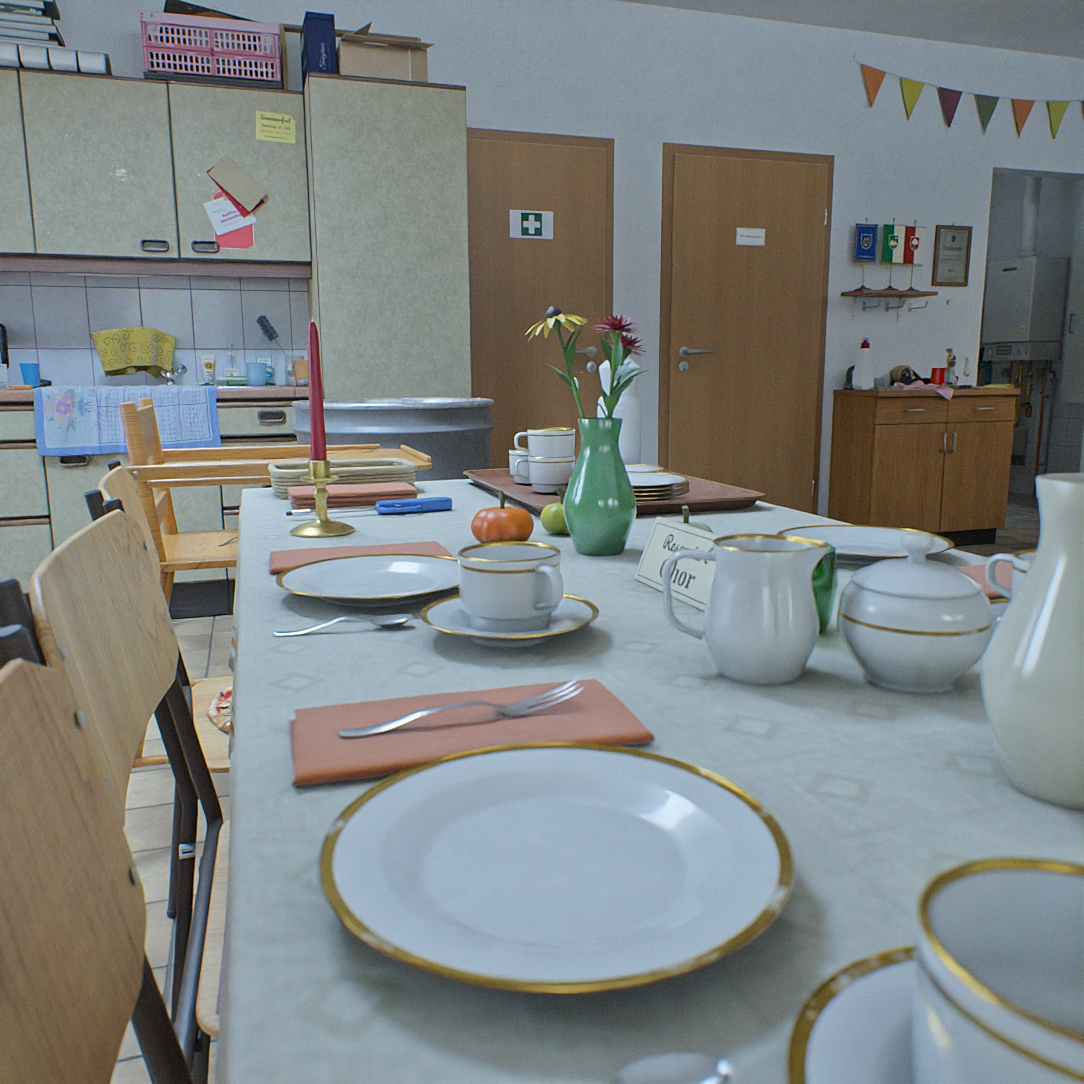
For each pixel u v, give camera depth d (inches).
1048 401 265.91
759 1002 12.02
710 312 180.67
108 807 20.18
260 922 13.85
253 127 138.91
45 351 147.23
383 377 142.17
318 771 18.35
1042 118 198.48
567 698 22.30
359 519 52.10
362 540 45.53
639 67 169.51
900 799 17.70
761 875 13.77
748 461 188.85
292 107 140.10
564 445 60.45
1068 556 16.89
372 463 67.58
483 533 42.87
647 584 35.45
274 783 18.55
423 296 141.98
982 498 192.18
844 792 18.00
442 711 21.52
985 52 191.43
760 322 184.39
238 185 138.98
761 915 12.71
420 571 36.44
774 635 23.38
